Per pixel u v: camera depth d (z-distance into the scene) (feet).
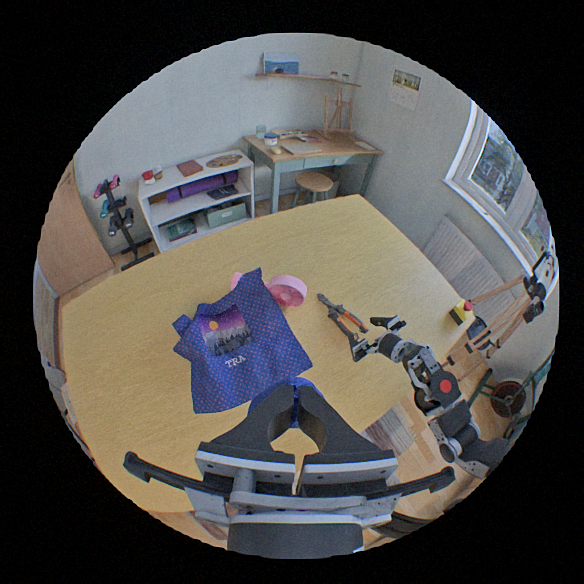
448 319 2.371
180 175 4.344
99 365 1.613
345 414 1.732
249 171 5.066
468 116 2.529
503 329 4.063
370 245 2.868
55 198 2.139
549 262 1.198
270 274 2.433
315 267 2.552
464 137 3.122
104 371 1.597
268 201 7.224
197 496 0.210
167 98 2.973
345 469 0.243
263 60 3.107
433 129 3.715
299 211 3.087
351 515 0.176
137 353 1.777
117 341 1.794
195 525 2.161
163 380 1.695
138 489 1.011
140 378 1.658
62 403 2.415
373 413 1.748
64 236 3.266
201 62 2.436
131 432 1.361
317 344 2.062
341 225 3.019
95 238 4.101
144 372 1.696
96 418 1.302
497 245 3.667
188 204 5.093
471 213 4.020
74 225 3.347
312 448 1.554
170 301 2.122
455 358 3.123
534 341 3.029
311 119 5.458
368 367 1.982
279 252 2.618
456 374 4.552
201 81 3.048
